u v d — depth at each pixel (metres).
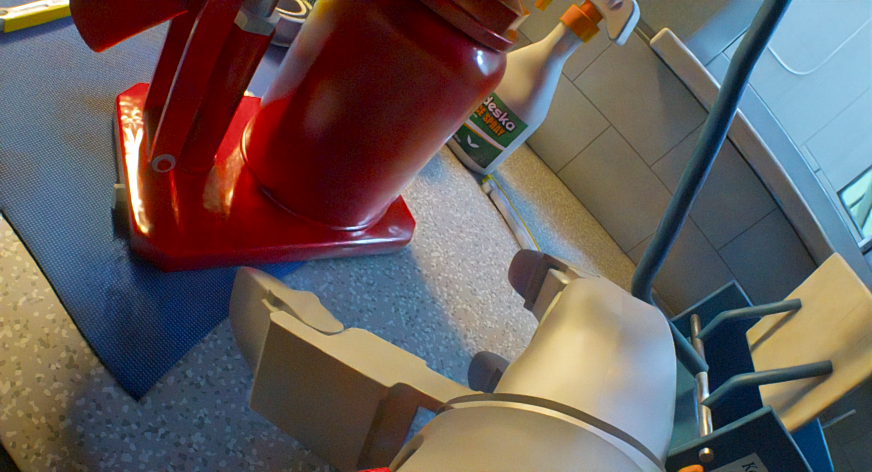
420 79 0.183
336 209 0.238
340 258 0.267
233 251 0.202
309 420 0.100
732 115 0.243
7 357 0.126
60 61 0.208
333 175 0.220
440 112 0.201
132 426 0.145
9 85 0.178
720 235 0.534
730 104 0.240
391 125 0.200
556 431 0.058
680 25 0.464
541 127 0.590
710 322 0.348
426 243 0.328
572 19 0.353
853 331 0.229
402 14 0.168
